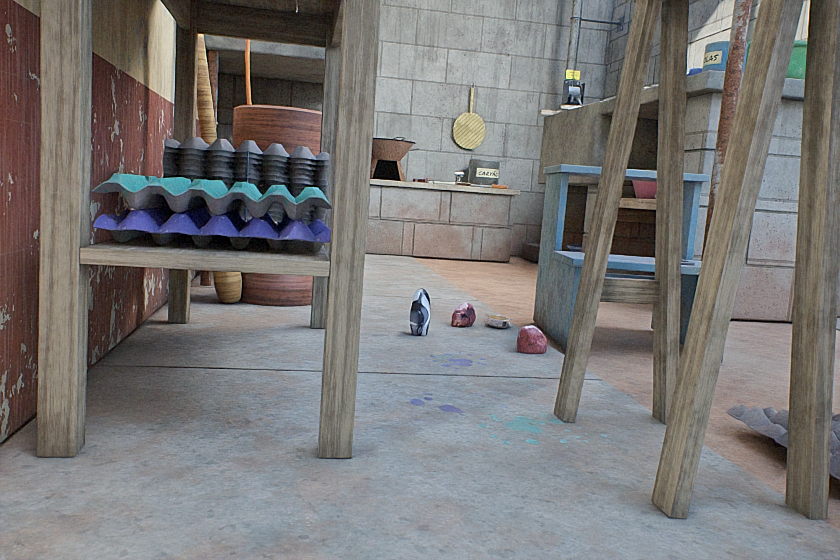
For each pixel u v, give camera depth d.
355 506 0.797
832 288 0.823
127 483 0.816
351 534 0.732
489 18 4.407
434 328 1.897
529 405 1.243
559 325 1.806
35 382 1.020
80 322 0.868
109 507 0.755
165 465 0.873
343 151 0.881
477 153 4.504
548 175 2.073
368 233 3.981
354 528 0.745
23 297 0.958
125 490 0.798
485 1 4.390
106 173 1.327
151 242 0.975
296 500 0.801
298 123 1.990
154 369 1.299
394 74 4.359
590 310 1.143
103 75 1.278
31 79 0.948
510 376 1.441
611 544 0.754
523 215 4.605
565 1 4.469
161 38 1.764
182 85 1.648
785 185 2.453
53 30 0.813
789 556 0.761
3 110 0.866
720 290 0.801
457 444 1.020
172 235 0.947
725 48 2.339
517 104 4.505
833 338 0.831
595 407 1.261
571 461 0.987
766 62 0.781
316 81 2.769
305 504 0.793
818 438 0.845
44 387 0.861
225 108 2.766
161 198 1.011
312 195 0.930
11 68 0.884
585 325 1.145
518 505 0.831
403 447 0.992
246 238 0.957
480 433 1.075
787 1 0.769
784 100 2.414
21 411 0.974
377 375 1.368
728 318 0.807
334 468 0.900
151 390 1.171
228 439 0.974
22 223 0.941
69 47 0.818
